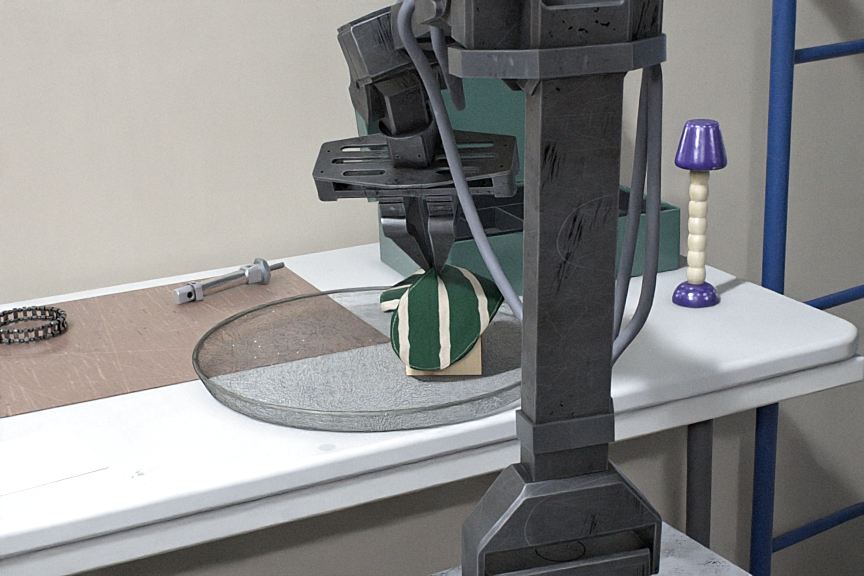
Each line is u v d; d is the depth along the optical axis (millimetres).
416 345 1102
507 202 1487
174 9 1389
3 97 1338
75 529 920
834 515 1710
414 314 1098
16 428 1060
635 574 739
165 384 1133
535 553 738
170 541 956
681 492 1842
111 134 1393
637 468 1799
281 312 1299
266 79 1449
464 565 736
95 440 1033
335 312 1288
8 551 903
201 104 1425
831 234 1843
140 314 1309
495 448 1055
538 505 706
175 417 1069
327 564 1631
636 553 737
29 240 1384
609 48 629
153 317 1299
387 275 1403
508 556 736
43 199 1380
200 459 993
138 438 1033
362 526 1639
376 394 1099
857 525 2006
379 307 1307
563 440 699
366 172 1042
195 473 971
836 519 1707
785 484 1922
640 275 1370
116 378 1150
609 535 729
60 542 918
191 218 1452
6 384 1146
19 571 913
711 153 1229
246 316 1238
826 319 1228
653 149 702
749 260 1793
